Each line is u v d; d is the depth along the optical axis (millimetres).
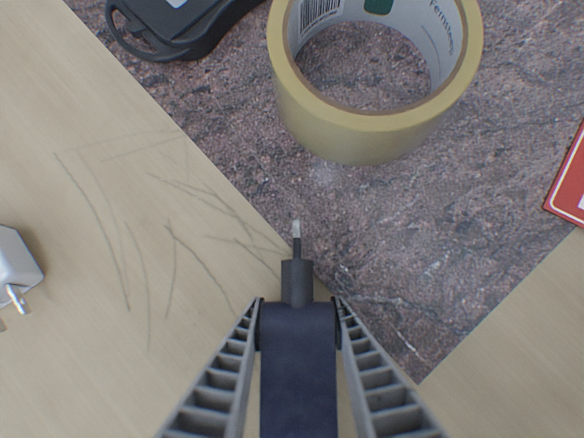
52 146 235
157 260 220
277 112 233
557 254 215
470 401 202
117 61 244
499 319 209
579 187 219
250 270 217
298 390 165
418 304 210
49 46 248
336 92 234
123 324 213
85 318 215
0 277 191
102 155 233
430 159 225
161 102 236
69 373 209
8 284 197
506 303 210
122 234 223
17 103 240
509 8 242
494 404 201
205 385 139
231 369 148
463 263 213
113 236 223
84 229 224
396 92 233
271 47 191
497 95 231
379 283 212
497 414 200
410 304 210
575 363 204
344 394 204
